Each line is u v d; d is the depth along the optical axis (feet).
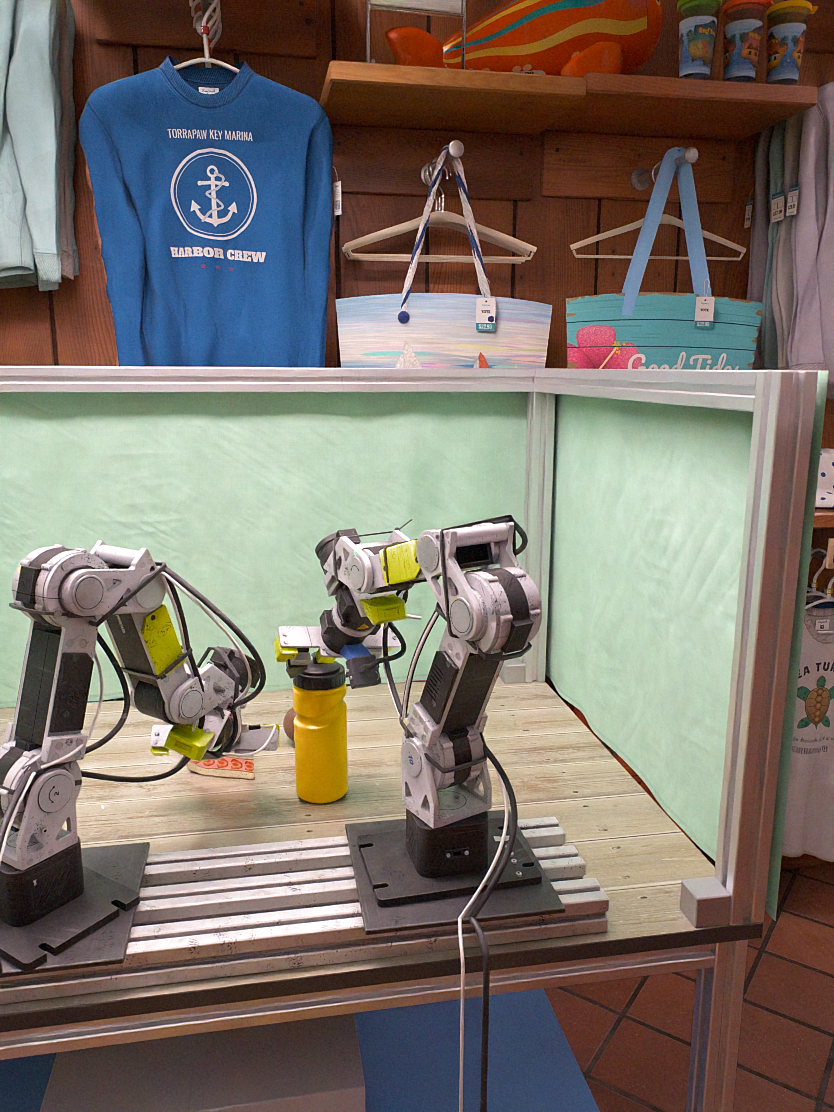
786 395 2.663
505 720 4.809
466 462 5.170
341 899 3.044
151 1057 4.092
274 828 3.680
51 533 4.847
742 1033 6.206
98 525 4.858
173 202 5.369
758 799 2.993
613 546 4.329
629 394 3.718
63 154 5.491
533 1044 5.099
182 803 3.888
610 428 4.306
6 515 4.754
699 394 3.130
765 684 2.904
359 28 6.018
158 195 5.343
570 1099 4.721
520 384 4.970
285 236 5.490
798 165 6.211
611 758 4.349
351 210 6.259
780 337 6.501
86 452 4.767
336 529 5.126
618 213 6.627
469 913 2.868
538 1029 5.213
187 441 4.845
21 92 5.047
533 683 5.372
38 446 4.729
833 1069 5.899
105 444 4.776
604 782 4.098
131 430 4.794
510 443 5.209
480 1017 5.306
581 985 6.671
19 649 4.917
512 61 5.779
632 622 4.171
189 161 5.310
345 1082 3.952
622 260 6.710
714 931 3.046
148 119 5.220
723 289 6.913
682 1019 6.333
